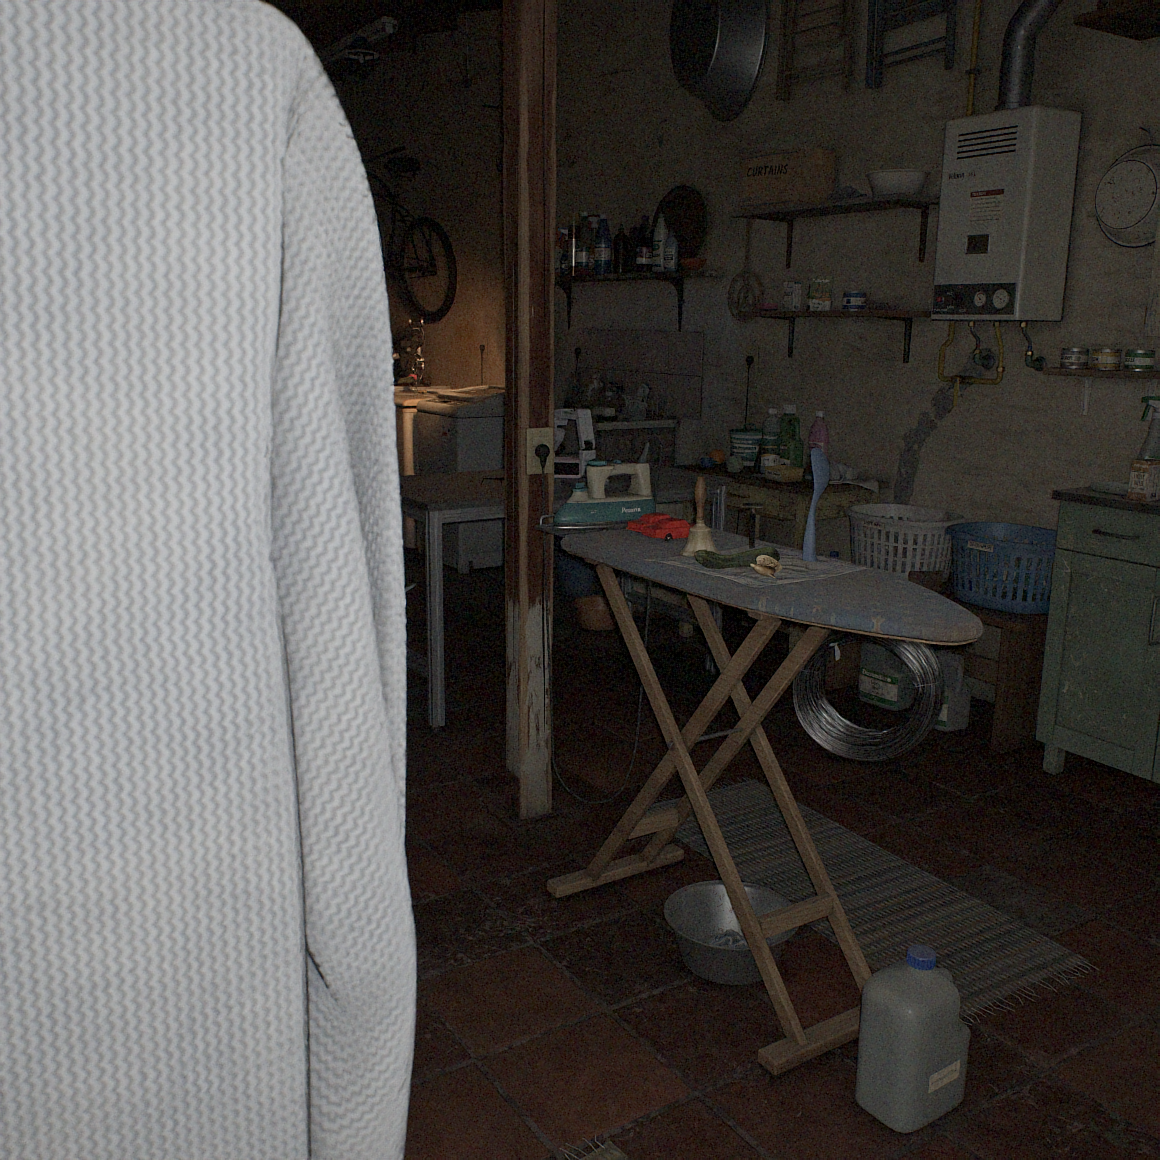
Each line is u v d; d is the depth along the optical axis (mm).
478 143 6916
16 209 378
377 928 496
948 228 3791
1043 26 3578
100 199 393
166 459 413
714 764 2533
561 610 5384
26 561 402
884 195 3993
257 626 440
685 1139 1904
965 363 4079
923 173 4014
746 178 4597
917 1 4055
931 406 4228
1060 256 3662
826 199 4333
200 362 411
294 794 465
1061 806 3248
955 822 3135
